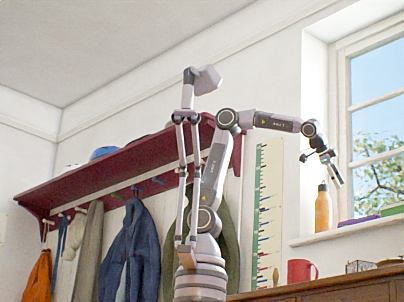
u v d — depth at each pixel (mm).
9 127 4830
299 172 3223
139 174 4127
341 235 2926
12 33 4284
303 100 3367
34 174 4862
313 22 3457
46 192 4494
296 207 3172
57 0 3955
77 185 4350
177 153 3828
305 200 3193
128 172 4111
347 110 3417
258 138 3495
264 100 3548
